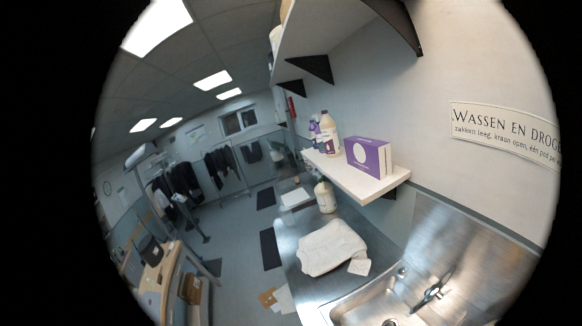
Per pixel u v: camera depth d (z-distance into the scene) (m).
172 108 1.524
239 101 3.317
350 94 0.678
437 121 0.332
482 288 0.147
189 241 1.962
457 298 0.241
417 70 0.321
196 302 0.609
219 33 0.679
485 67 0.134
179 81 0.981
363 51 0.474
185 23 0.311
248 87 2.820
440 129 0.331
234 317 0.750
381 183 0.465
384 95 0.488
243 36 0.909
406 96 0.402
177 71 0.777
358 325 0.403
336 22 0.363
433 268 0.434
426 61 0.280
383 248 0.703
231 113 3.458
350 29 0.427
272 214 2.702
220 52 0.984
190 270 1.263
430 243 0.451
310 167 1.608
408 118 0.430
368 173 0.537
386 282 0.549
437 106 0.314
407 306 0.421
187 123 2.764
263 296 1.117
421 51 0.274
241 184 3.899
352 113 0.726
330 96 0.868
